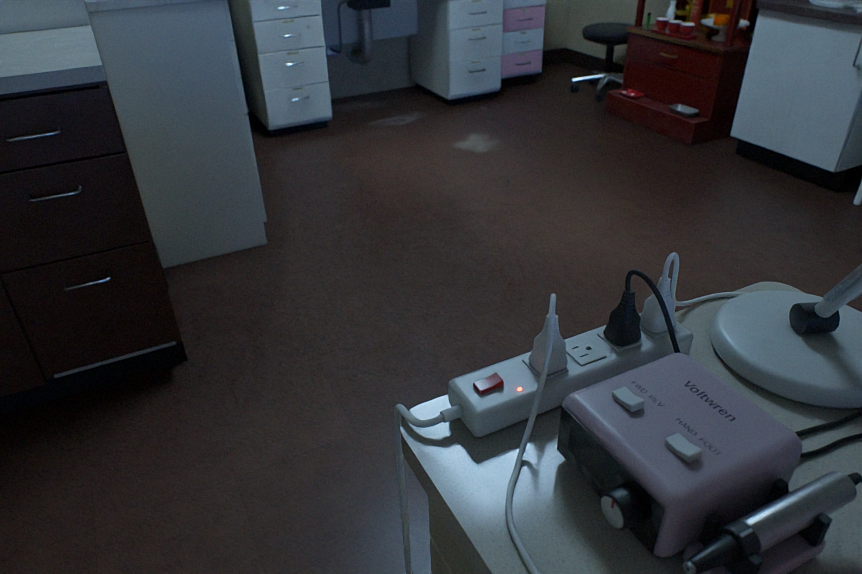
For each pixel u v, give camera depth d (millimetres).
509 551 463
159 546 1355
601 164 3080
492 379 565
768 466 443
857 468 518
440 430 566
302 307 2107
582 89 4169
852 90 2520
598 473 477
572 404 493
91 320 1632
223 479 1504
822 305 596
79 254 1542
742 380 612
